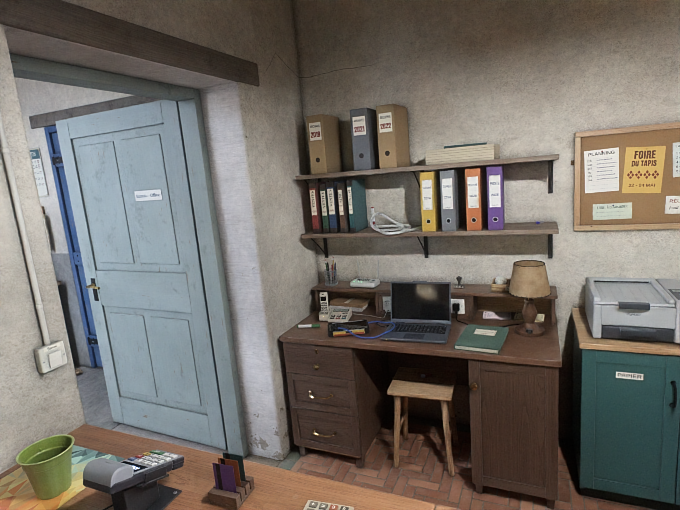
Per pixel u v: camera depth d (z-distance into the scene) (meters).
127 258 2.748
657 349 1.825
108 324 2.970
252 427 2.612
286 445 2.609
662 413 1.881
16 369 1.260
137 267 2.734
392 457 2.521
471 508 2.105
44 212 3.985
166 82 2.068
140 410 2.986
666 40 2.017
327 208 2.604
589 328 2.088
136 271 2.739
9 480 1.131
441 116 2.472
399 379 2.466
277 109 2.524
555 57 2.201
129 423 3.068
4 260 1.232
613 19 2.079
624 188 2.183
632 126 2.132
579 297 2.376
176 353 2.729
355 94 2.640
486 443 2.102
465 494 2.195
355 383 2.328
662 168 2.106
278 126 2.535
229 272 2.448
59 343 1.342
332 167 2.607
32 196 1.301
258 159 2.353
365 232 2.528
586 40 2.136
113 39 1.540
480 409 2.072
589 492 2.111
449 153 2.248
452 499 2.171
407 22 2.443
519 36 2.243
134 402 2.997
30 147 3.897
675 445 1.879
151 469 0.968
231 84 2.200
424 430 2.753
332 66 2.662
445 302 2.362
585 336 2.002
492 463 2.110
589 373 1.958
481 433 2.097
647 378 1.877
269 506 0.967
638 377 1.889
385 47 2.517
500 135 2.371
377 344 2.210
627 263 2.255
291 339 2.406
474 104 2.392
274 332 2.491
